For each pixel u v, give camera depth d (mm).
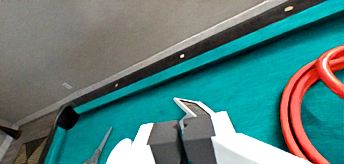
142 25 1689
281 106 365
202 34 1698
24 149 2767
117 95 710
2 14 1710
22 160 2603
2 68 2288
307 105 368
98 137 698
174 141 56
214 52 538
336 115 345
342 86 330
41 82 2441
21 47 2002
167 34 1740
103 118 748
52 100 2747
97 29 1759
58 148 786
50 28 1791
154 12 1587
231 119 440
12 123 3419
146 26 1693
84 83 2388
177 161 57
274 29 460
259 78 455
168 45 1834
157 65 667
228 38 537
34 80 2420
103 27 1737
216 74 540
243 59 514
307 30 456
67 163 720
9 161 2866
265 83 439
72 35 1834
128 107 693
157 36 1764
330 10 418
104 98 753
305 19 432
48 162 730
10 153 3022
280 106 367
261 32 479
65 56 2055
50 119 2833
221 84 511
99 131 715
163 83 643
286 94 372
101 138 684
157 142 58
